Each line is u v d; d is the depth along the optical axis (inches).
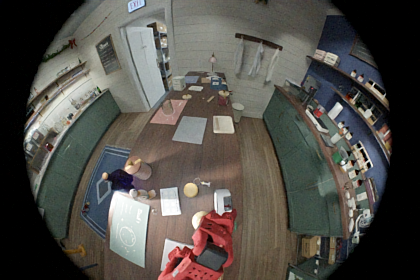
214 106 27.40
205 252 2.54
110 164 47.45
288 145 44.17
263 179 47.75
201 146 18.80
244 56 42.87
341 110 18.54
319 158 22.13
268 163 54.00
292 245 20.10
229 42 37.31
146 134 20.26
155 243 7.71
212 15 24.94
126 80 55.10
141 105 77.16
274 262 16.36
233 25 28.66
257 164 53.79
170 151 17.83
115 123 74.04
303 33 18.53
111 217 8.33
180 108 26.30
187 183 14.32
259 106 71.39
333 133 22.63
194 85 37.43
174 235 9.05
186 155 17.47
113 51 32.38
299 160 34.65
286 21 17.72
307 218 19.30
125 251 5.22
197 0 17.40
